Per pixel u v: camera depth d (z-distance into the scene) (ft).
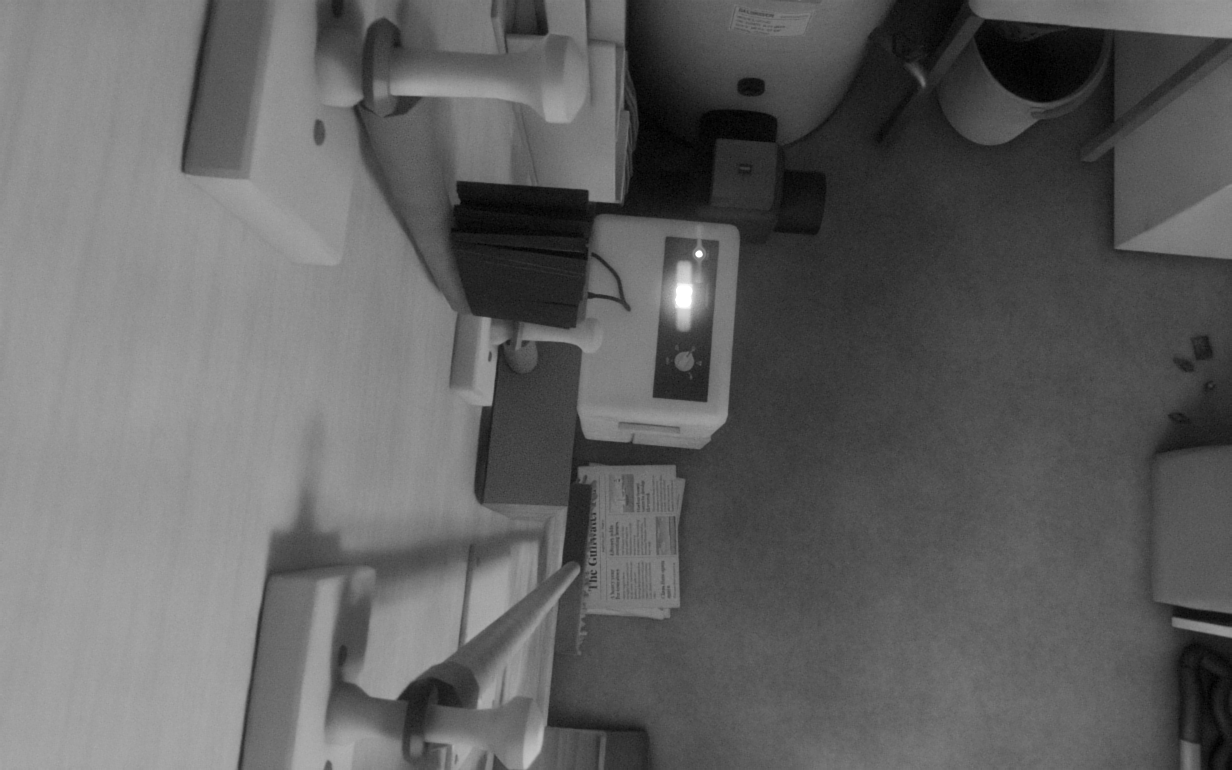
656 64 5.757
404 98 0.945
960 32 5.226
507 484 2.479
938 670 6.214
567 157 2.924
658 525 6.271
